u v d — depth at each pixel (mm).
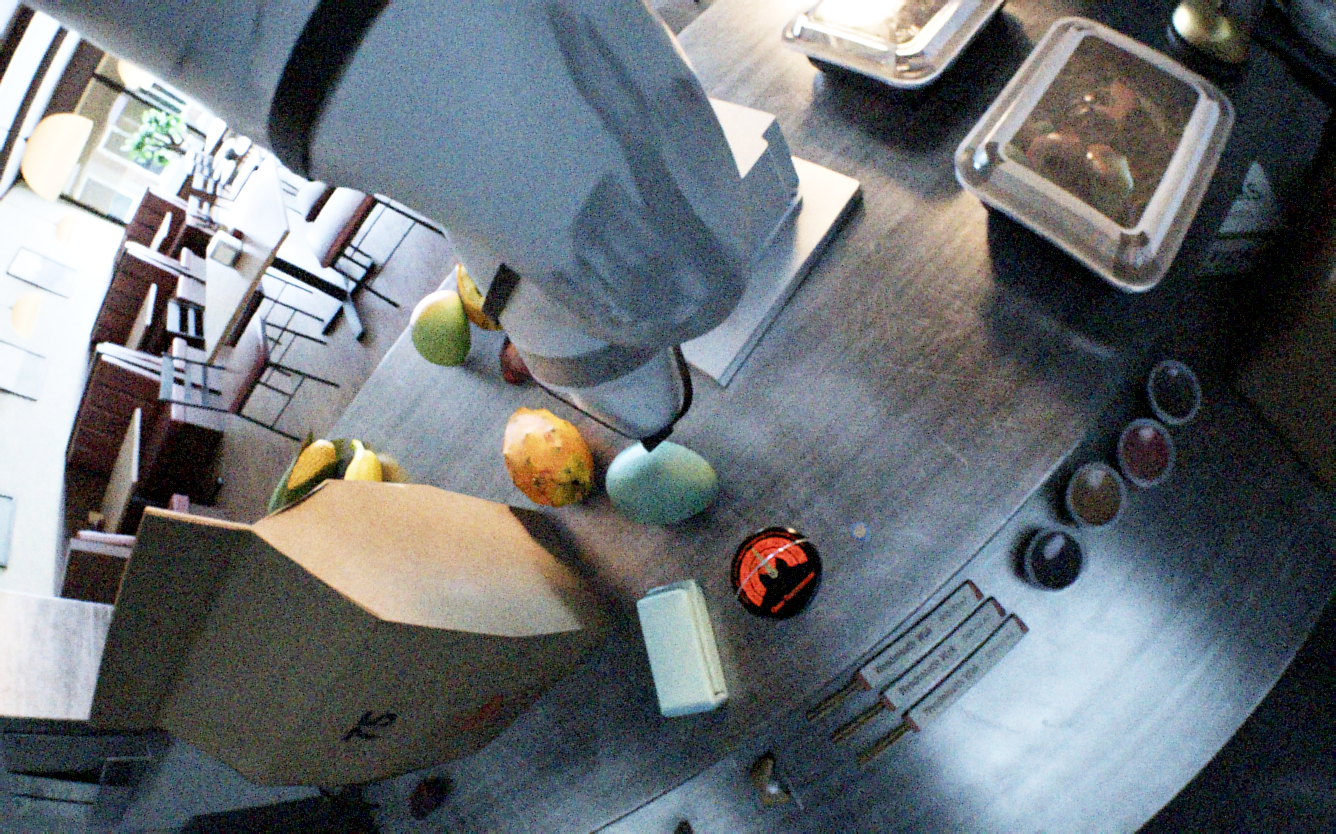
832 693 477
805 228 375
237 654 230
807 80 422
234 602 219
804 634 321
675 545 386
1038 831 320
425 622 247
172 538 181
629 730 364
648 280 138
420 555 301
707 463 357
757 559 342
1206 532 305
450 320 504
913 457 312
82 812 375
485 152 94
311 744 262
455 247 196
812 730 476
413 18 72
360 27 70
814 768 462
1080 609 367
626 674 378
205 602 214
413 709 285
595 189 110
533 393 496
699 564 372
